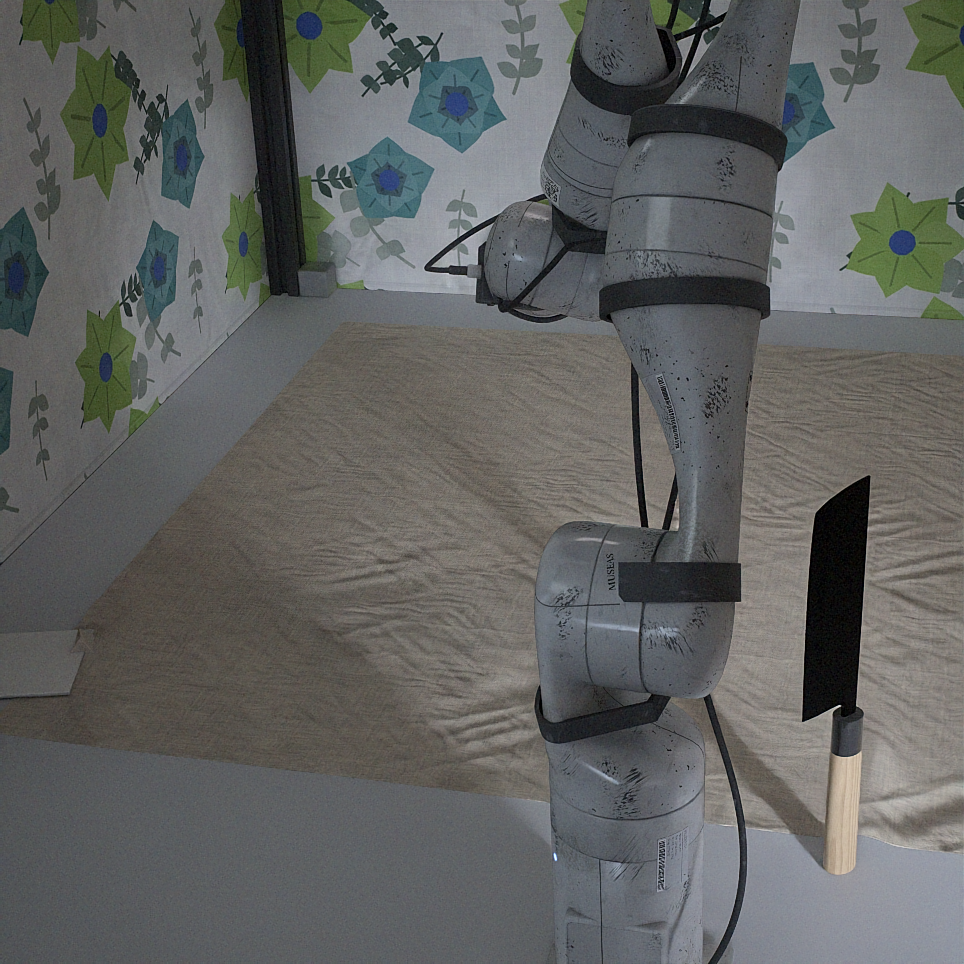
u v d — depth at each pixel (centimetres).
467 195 224.7
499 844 130.0
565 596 97.4
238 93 218.5
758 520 172.2
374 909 124.2
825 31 204.6
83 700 149.3
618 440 189.6
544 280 122.0
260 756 141.0
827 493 176.6
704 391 96.6
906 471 180.1
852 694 119.5
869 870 125.5
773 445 186.8
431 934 121.6
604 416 195.2
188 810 135.3
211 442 193.9
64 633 158.4
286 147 224.5
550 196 117.8
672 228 96.8
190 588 165.4
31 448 175.5
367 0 216.7
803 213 214.7
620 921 105.4
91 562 170.9
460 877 126.8
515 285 122.6
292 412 199.8
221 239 216.8
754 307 97.9
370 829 132.2
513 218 122.1
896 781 134.1
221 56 212.7
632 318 98.2
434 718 144.6
